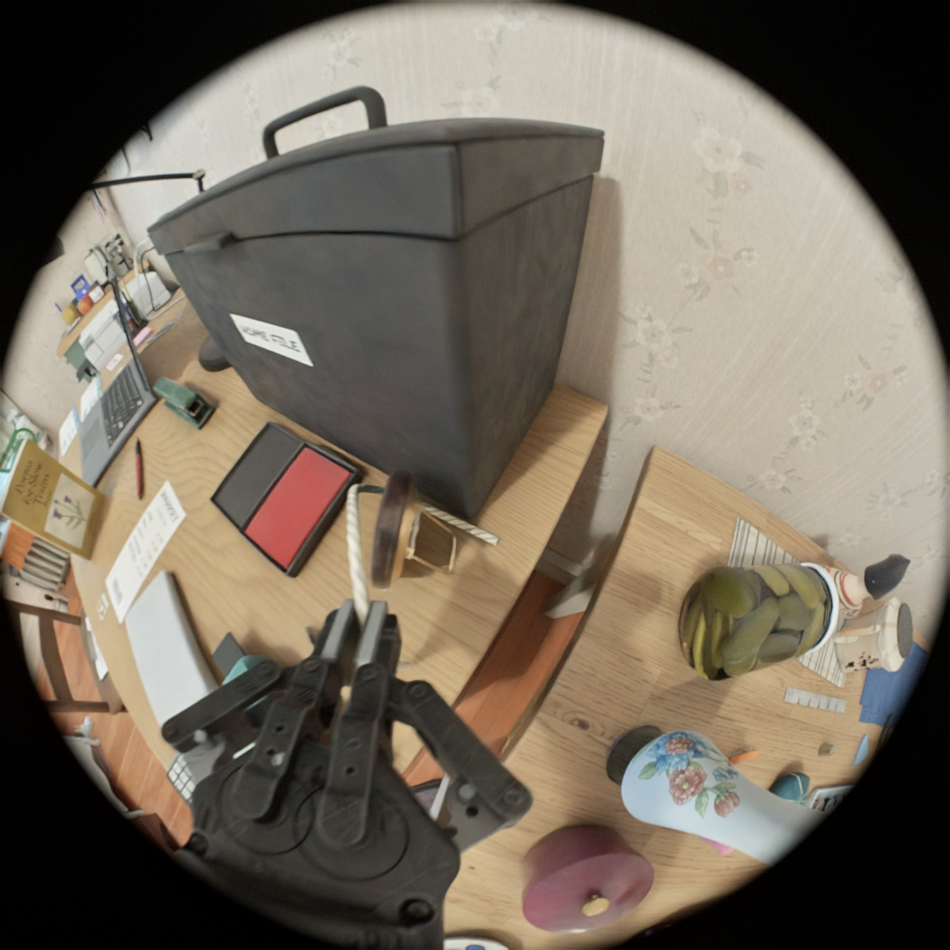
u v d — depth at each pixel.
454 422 0.153
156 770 0.528
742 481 0.309
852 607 0.146
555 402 0.320
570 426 0.306
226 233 0.095
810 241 0.097
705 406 0.273
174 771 0.115
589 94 0.102
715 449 0.304
